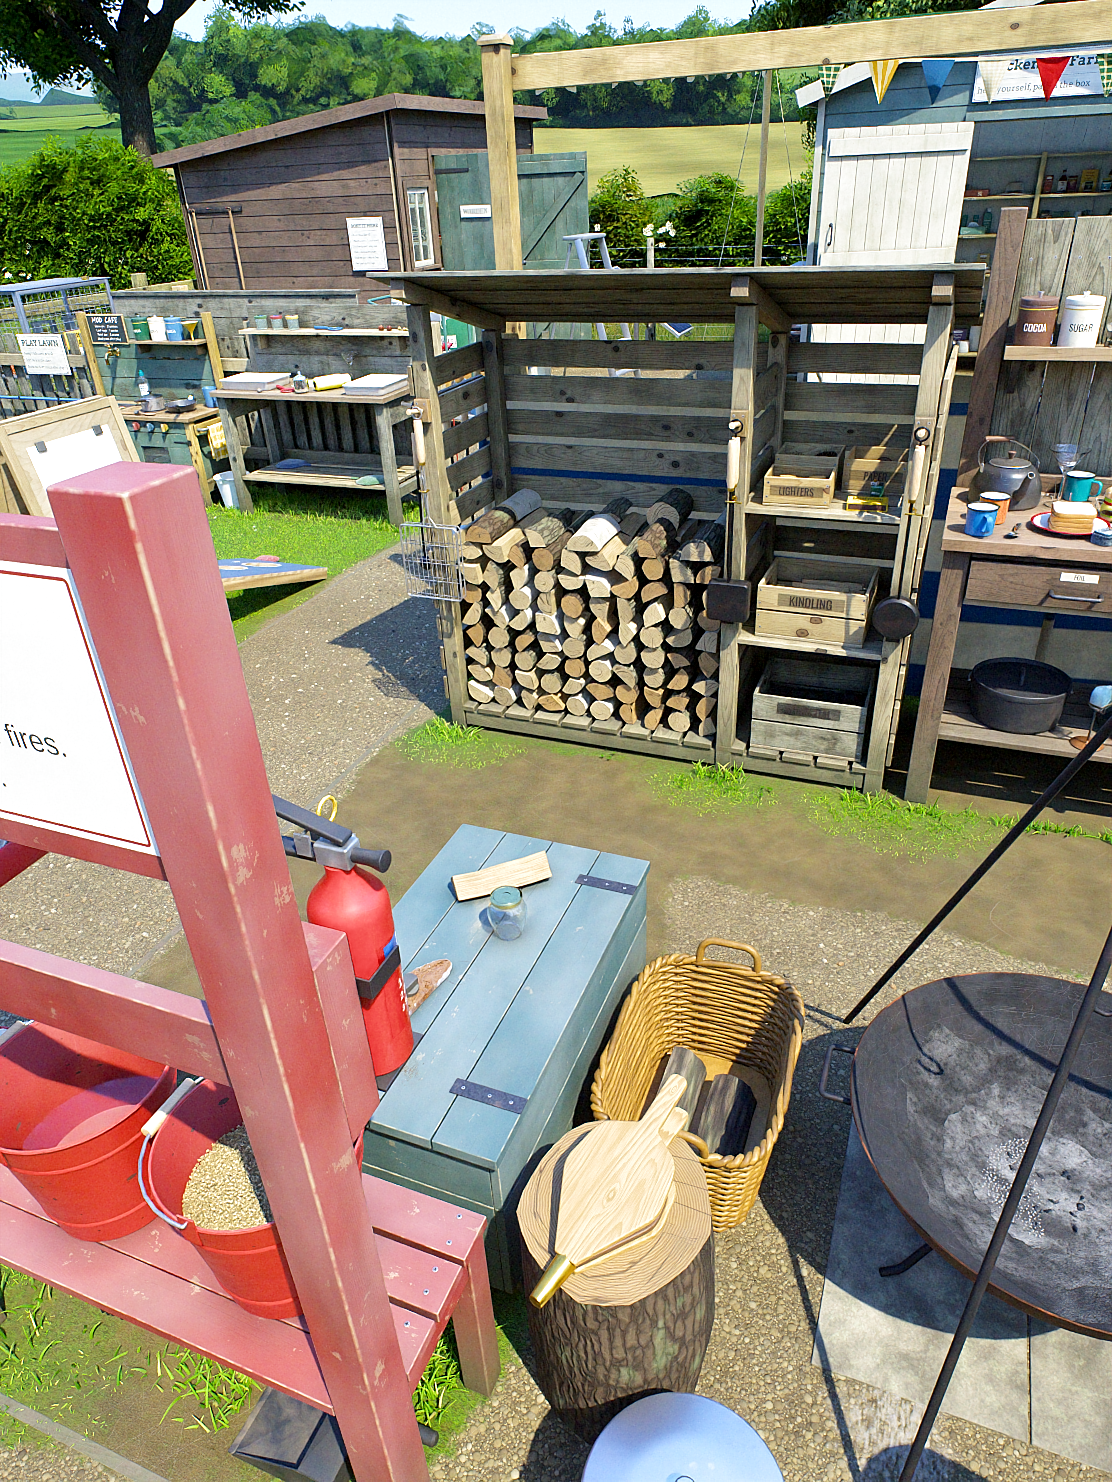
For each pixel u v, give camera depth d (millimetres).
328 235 8378
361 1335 1118
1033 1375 1634
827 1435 1573
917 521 2681
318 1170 969
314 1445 1534
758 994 2125
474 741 3569
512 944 1969
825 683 3361
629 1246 1413
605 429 3459
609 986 2039
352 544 5593
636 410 3543
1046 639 3356
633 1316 1369
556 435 3538
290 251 8580
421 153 8195
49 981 1013
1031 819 1581
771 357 3084
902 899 2704
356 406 6113
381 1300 1154
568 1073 1853
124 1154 1356
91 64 17071
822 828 3009
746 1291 1781
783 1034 2092
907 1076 1865
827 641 2982
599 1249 1382
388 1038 1062
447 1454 1573
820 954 2530
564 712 3527
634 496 3541
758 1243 1859
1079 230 2658
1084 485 2846
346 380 5703
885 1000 2382
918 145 6643
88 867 2999
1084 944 2520
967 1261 1551
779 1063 2091
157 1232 1455
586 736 3466
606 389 3387
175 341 6135
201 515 678
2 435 3457
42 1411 1656
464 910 2066
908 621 2772
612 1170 1465
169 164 8462
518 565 3274
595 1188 1448
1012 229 2688
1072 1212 1689
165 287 8903
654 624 3211
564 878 2146
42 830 885
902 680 2920
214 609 705
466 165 8215
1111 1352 1660
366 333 5629
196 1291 1374
